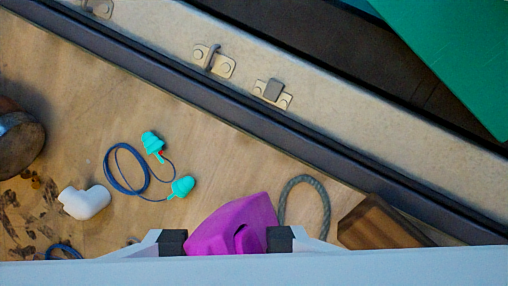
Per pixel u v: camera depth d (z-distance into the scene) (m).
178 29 0.539
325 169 0.513
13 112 0.531
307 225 0.531
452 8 0.410
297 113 0.529
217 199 0.558
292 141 0.514
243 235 0.130
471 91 0.429
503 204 0.492
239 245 0.126
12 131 0.516
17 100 0.602
